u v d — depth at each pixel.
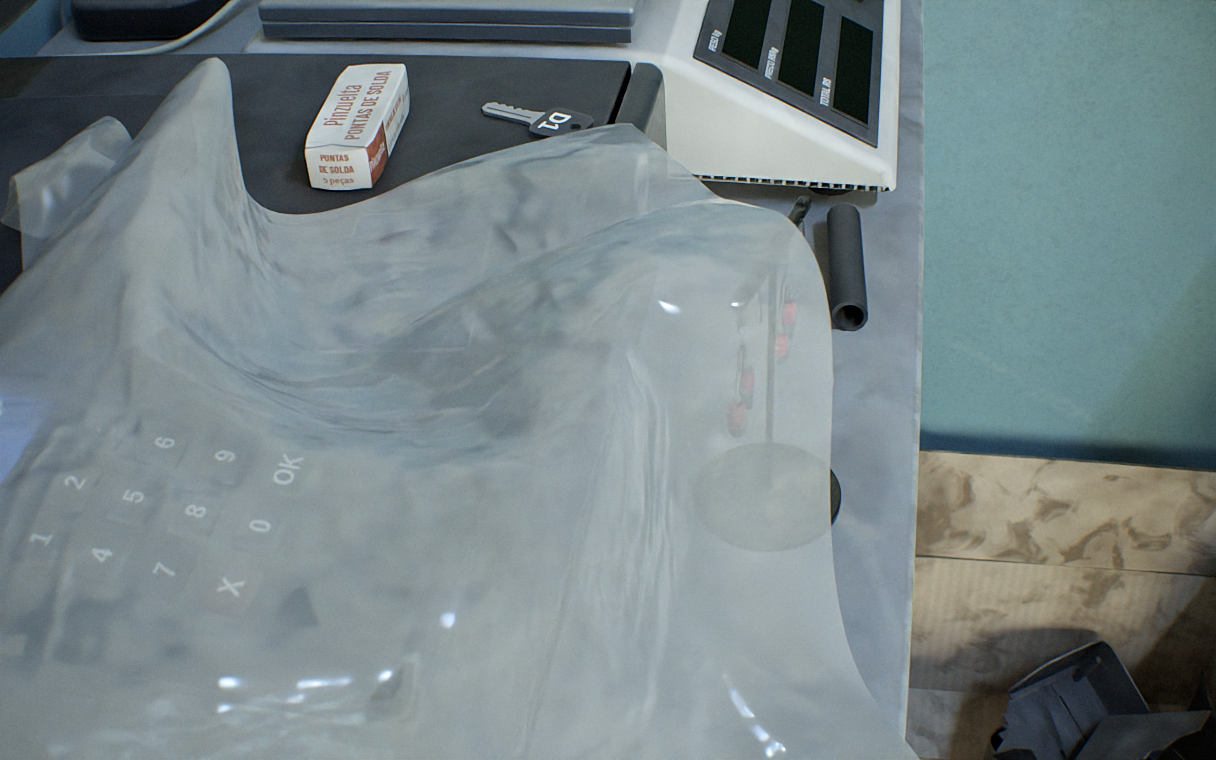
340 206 0.574
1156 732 1.267
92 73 0.689
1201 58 1.077
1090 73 1.108
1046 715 1.341
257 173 0.599
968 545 1.352
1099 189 1.169
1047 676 1.366
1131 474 1.275
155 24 0.935
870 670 0.507
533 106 0.628
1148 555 1.318
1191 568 1.316
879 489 0.578
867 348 0.647
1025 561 1.349
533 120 0.614
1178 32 1.068
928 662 1.459
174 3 0.926
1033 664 1.434
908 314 0.665
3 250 0.523
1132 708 1.345
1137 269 1.208
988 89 1.136
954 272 1.249
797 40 0.762
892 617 0.525
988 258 1.233
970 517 1.334
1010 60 1.116
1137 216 1.177
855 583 0.540
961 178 1.191
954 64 1.129
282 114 0.638
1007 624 1.407
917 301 0.672
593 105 0.625
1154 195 1.161
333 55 0.681
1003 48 1.111
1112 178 1.160
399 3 0.713
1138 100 1.112
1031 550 1.341
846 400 0.621
